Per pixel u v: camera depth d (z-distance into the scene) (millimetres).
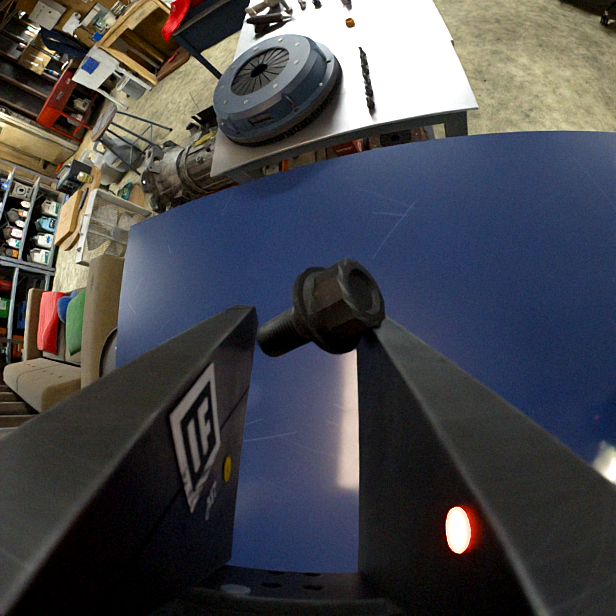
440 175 372
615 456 223
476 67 1142
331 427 396
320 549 373
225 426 62
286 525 403
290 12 560
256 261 488
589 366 261
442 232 364
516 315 312
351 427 384
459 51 1188
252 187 516
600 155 265
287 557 393
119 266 1361
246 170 573
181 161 1047
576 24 835
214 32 944
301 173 473
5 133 2693
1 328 2474
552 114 960
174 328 558
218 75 1204
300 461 409
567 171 290
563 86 923
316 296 73
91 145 3272
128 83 2525
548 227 301
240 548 433
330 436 395
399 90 404
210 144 997
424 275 369
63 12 1507
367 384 75
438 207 370
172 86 2421
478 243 342
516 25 1028
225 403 62
